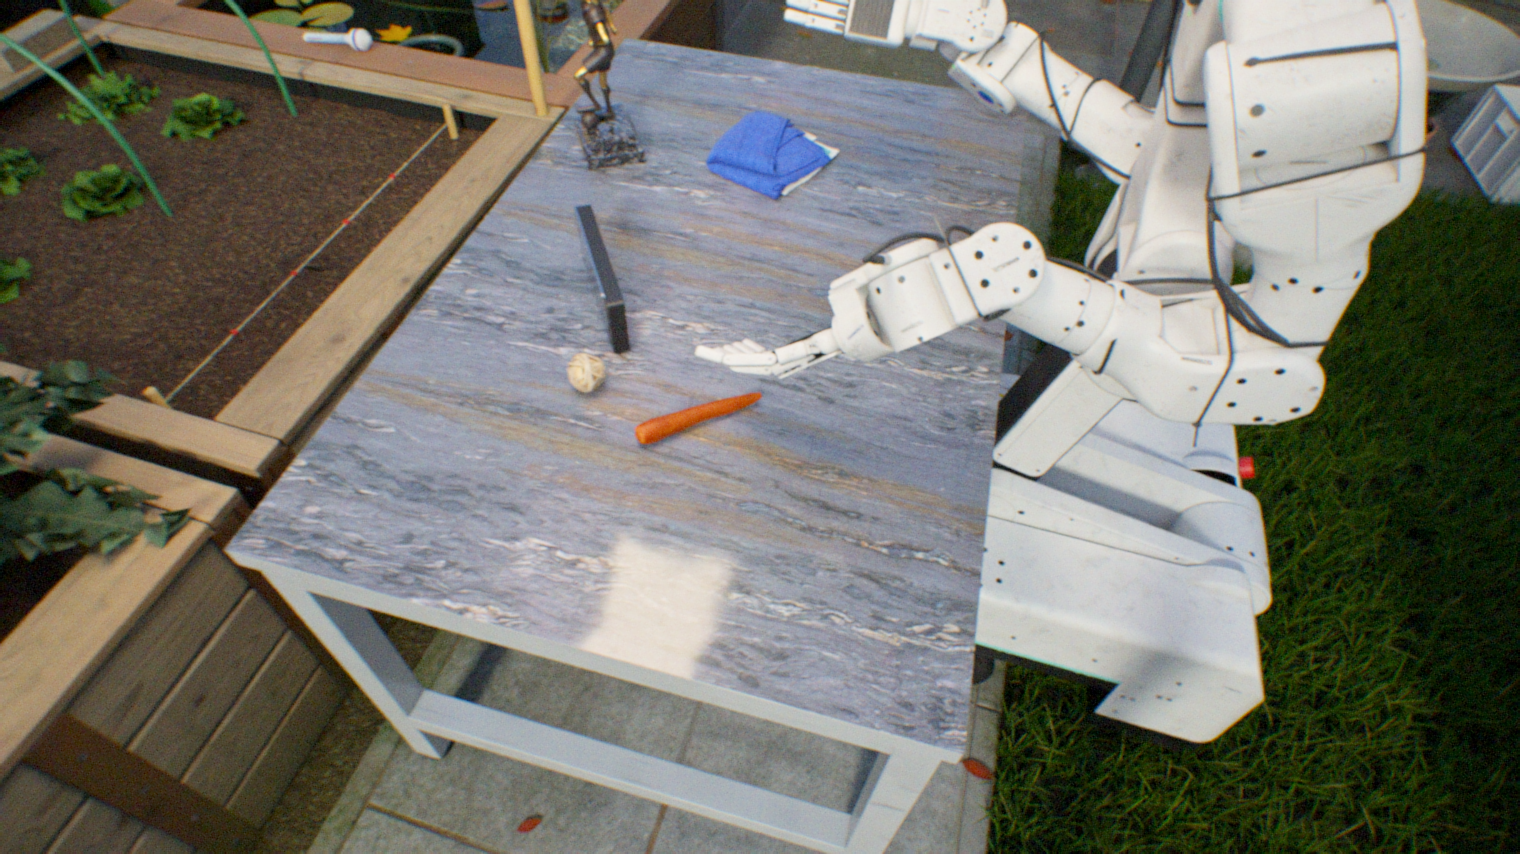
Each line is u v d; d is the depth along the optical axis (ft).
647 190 4.499
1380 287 7.357
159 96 6.356
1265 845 4.650
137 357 4.600
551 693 5.118
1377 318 7.261
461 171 5.389
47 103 6.284
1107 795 4.803
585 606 2.904
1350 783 4.685
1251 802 4.787
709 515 3.159
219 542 3.737
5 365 4.209
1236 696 4.206
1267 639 5.456
